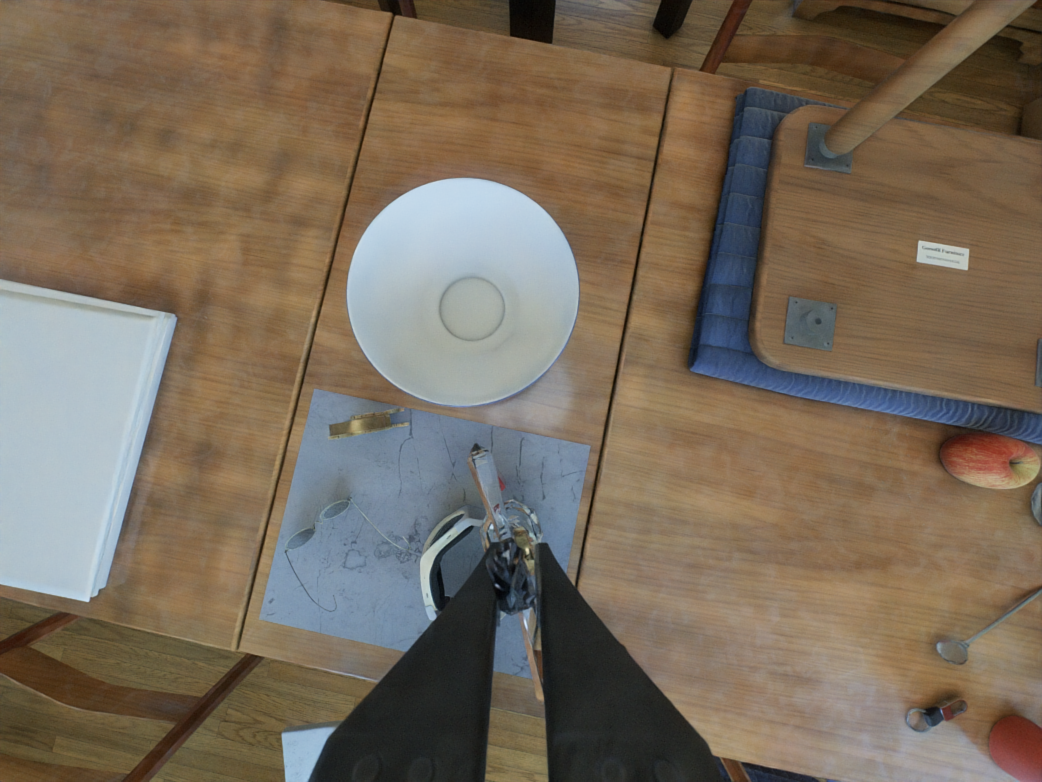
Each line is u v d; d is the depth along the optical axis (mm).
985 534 507
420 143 548
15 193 541
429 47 559
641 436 516
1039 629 498
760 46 676
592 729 68
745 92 526
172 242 536
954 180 484
